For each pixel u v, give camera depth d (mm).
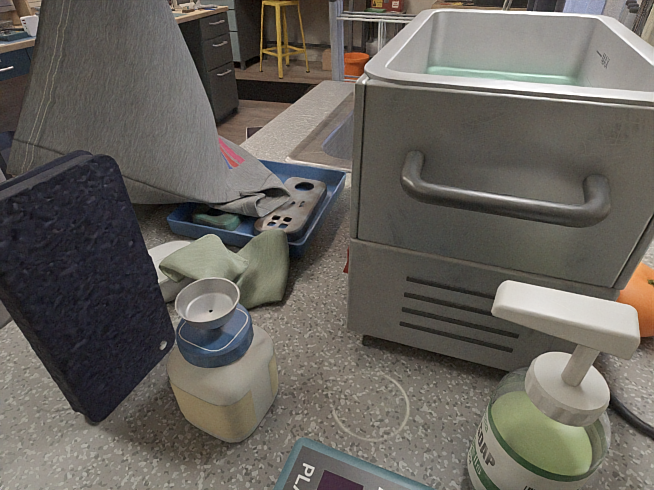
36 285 220
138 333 299
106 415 289
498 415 228
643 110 183
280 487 195
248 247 428
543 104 194
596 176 202
